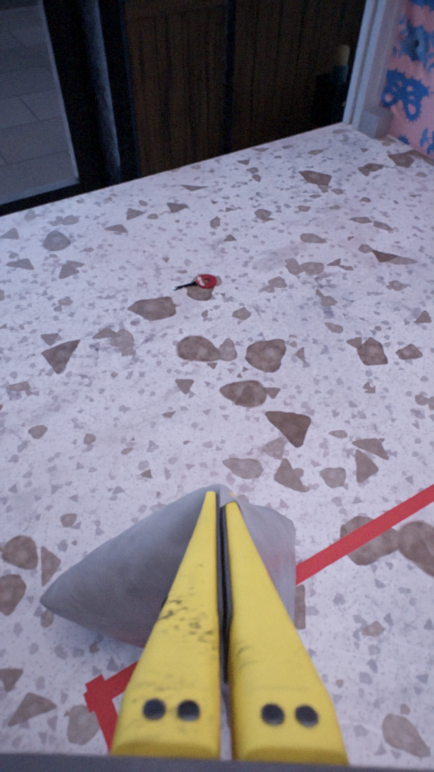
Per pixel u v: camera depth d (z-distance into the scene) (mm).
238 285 626
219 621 124
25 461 465
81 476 456
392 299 610
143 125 1762
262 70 1856
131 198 753
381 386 524
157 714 91
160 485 450
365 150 850
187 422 494
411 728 337
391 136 882
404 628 376
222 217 722
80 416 498
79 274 639
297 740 88
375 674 357
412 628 376
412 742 332
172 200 750
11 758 76
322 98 1838
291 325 581
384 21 775
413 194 762
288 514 433
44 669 358
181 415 499
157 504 438
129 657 363
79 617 305
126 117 1710
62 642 369
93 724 338
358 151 848
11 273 640
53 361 545
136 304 603
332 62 1988
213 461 466
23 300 607
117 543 272
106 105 1700
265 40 1786
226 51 1514
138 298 610
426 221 716
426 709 344
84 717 340
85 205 741
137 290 620
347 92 1805
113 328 577
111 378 529
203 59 1717
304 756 87
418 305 603
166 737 87
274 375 533
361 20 1932
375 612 383
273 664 104
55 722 338
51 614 381
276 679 100
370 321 586
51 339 566
